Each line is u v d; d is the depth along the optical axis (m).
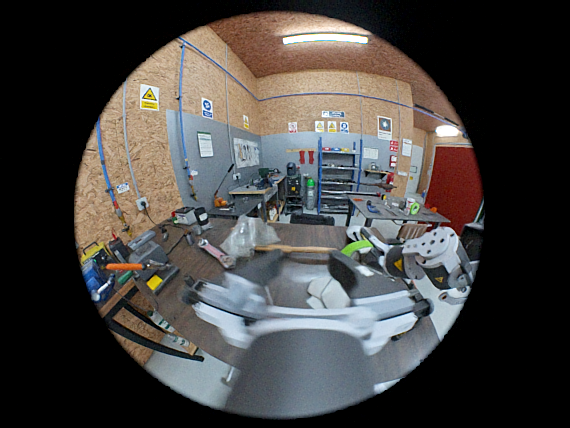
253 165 2.527
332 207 2.861
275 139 2.676
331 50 0.936
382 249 0.158
